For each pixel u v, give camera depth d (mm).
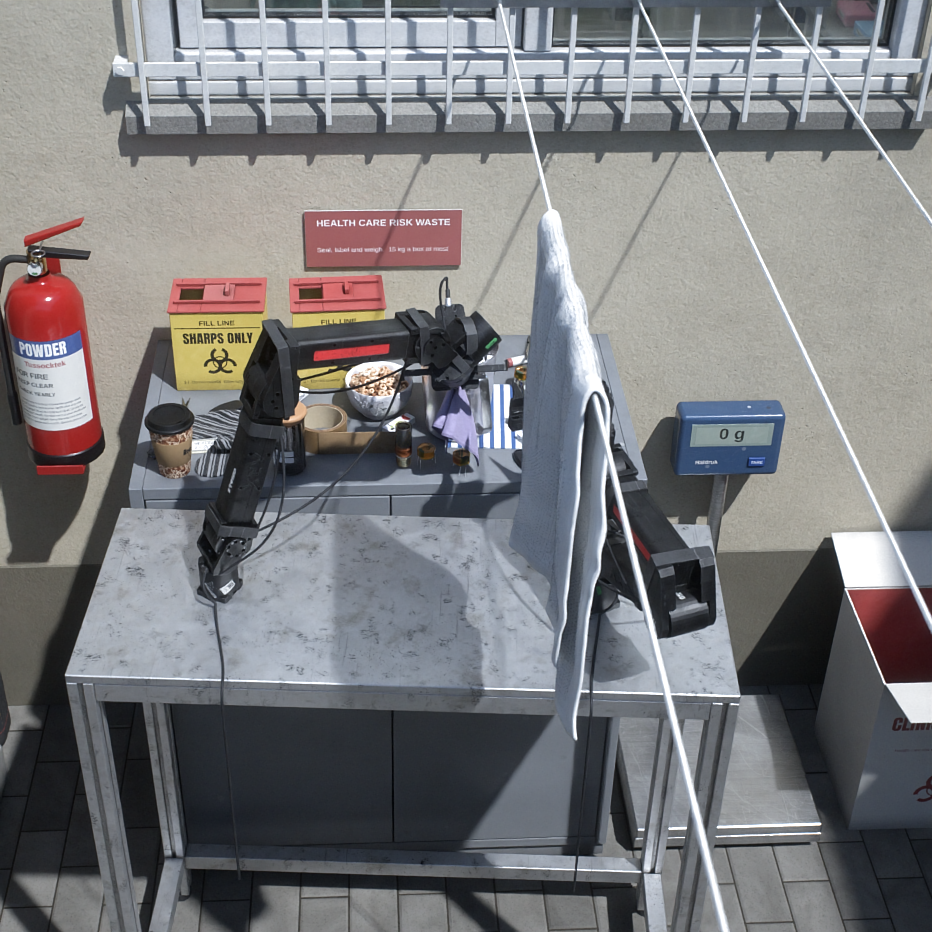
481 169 2824
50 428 2906
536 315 1857
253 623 2325
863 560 3320
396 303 2981
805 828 3196
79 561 3316
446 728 2966
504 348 2988
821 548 3407
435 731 2969
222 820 3086
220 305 2762
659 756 2815
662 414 3170
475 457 2636
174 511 2553
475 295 2980
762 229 2929
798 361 3111
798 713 3573
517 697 2229
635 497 2166
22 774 3379
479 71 2673
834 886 3160
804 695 3622
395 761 3012
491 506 2652
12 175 2781
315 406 2722
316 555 2463
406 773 3034
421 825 3127
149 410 2788
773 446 3123
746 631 3540
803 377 3135
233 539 2301
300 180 2818
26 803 3314
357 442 2670
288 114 2713
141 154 2771
